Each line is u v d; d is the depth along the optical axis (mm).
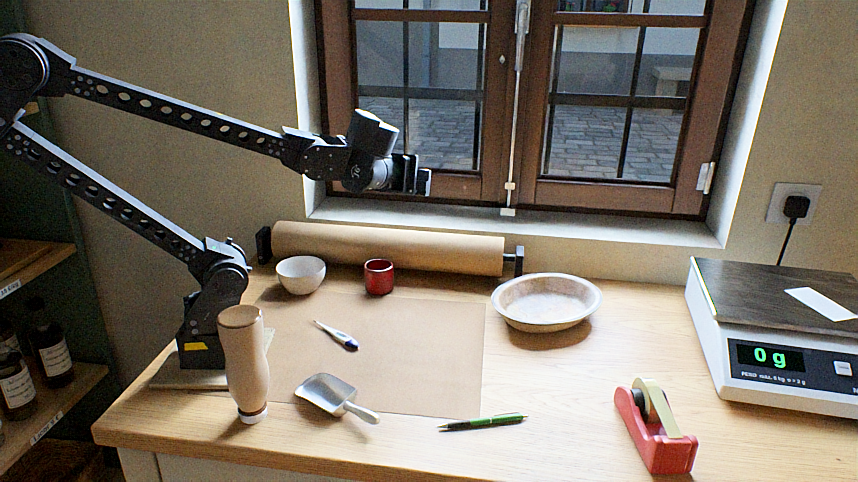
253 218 1360
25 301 1515
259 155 1289
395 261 1236
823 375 881
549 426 859
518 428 855
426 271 1294
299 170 906
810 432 853
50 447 1677
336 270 1295
